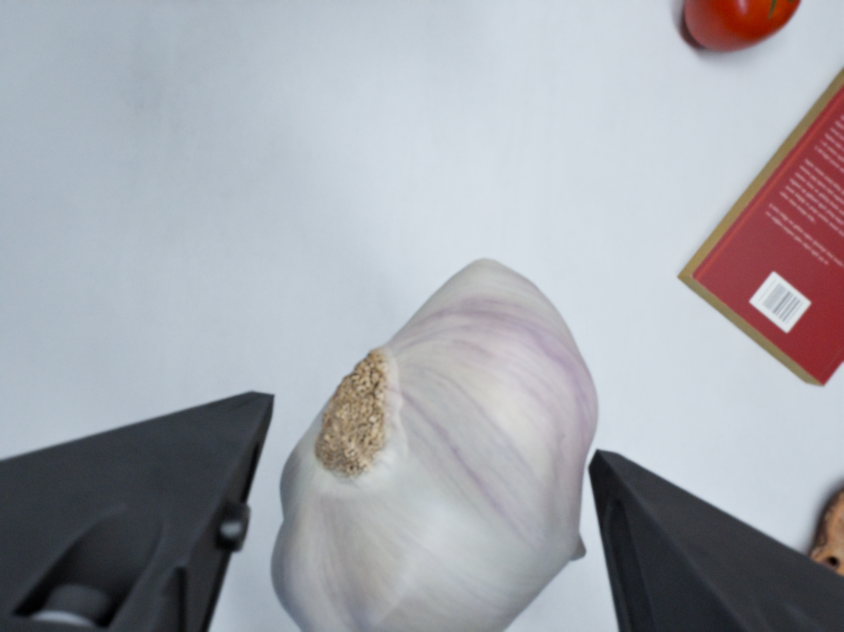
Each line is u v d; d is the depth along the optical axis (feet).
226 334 1.270
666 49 1.293
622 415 1.310
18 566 0.180
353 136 1.270
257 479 1.280
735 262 1.247
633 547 0.314
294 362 1.277
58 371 1.257
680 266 1.307
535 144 1.286
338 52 1.264
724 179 1.306
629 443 1.312
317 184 1.269
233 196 1.263
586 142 1.291
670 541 0.277
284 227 1.269
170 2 1.247
